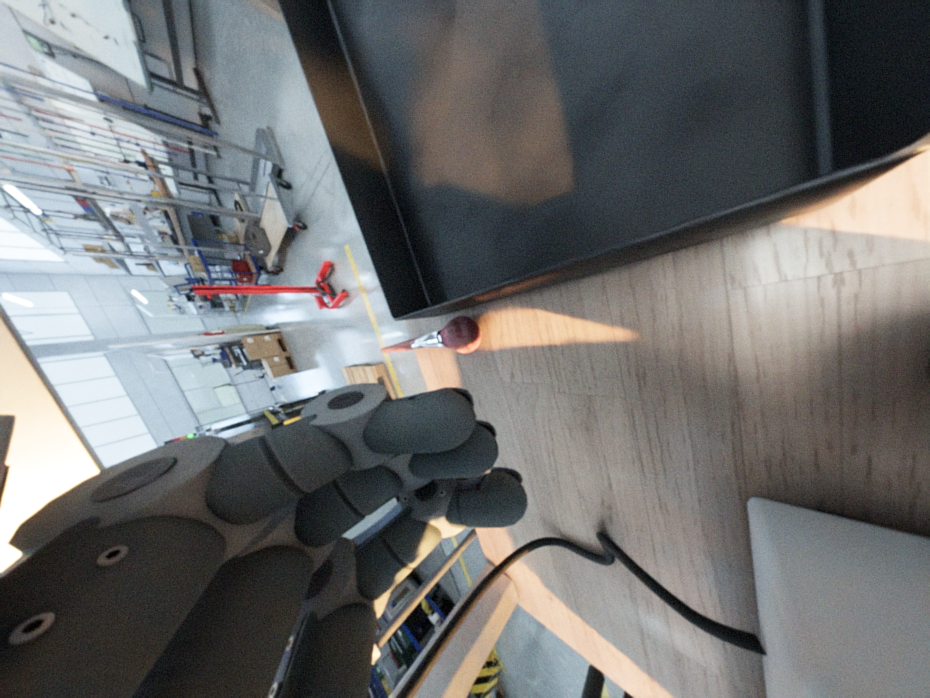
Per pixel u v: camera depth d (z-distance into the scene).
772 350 0.093
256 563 0.057
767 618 0.087
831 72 0.066
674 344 0.112
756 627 0.128
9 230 5.301
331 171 1.778
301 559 0.063
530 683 2.422
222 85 2.653
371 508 0.077
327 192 1.914
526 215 0.135
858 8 0.055
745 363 0.099
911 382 0.076
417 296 0.207
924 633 0.057
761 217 0.071
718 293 0.098
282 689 0.054
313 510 0.069
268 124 2.215
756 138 0.079
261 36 1.809
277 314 4.643
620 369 0.131
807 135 0.073
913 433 0.079
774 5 0.070
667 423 0.125
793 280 0.085
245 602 0.051
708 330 0.103
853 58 0.059
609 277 0.121
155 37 2.706
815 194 0.058
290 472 0.054
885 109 0.052
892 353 0.077
